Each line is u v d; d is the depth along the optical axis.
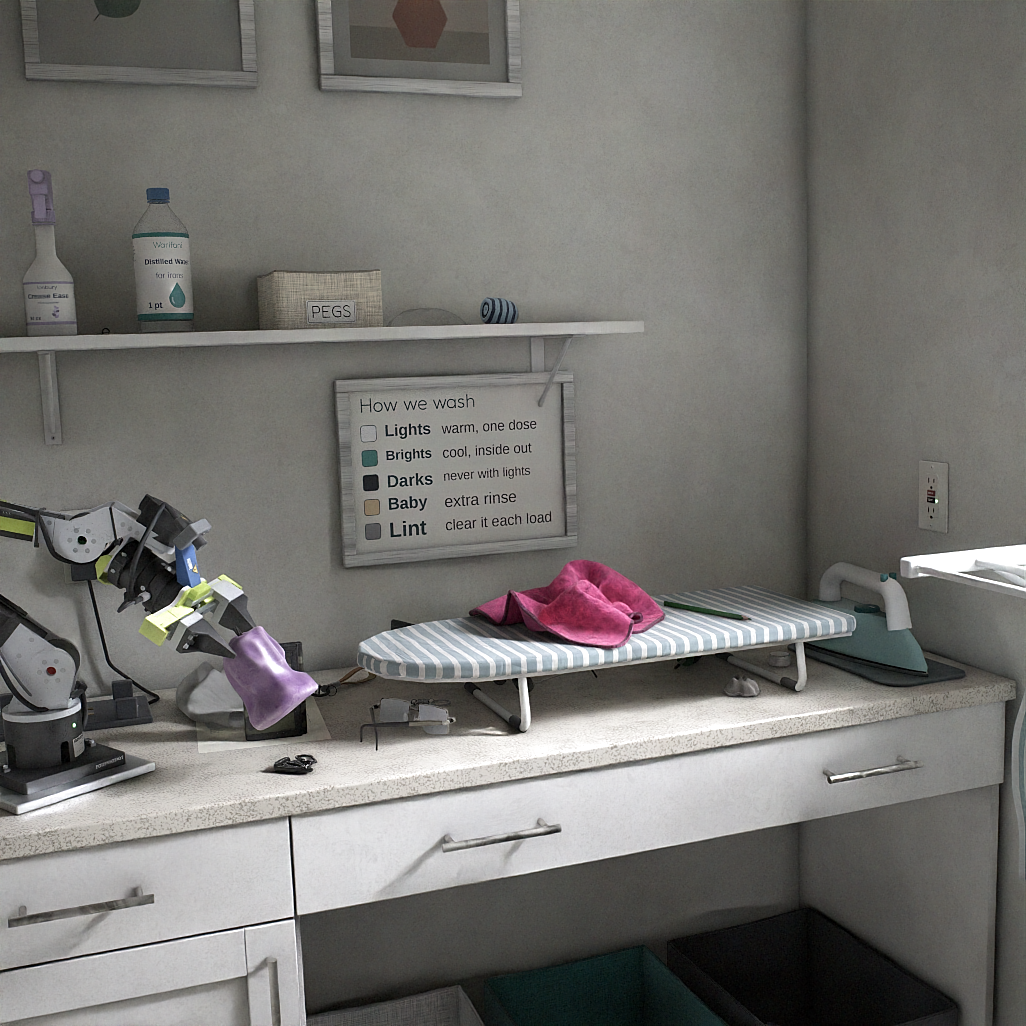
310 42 1.973
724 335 2.293
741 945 2.341
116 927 1.456
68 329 1.771
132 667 1.988
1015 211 1.825
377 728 1.752
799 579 2.411
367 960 2.167
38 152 1.853
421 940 2.199
